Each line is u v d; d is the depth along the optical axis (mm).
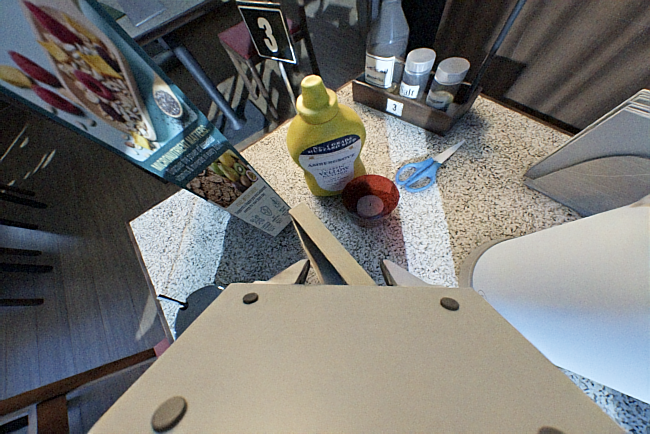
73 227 1429
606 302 107
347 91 434
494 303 199
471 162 323
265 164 394
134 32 748
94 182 1577
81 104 95
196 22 2371
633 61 332
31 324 1184
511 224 277
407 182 328
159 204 401
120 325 1088
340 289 86
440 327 65
